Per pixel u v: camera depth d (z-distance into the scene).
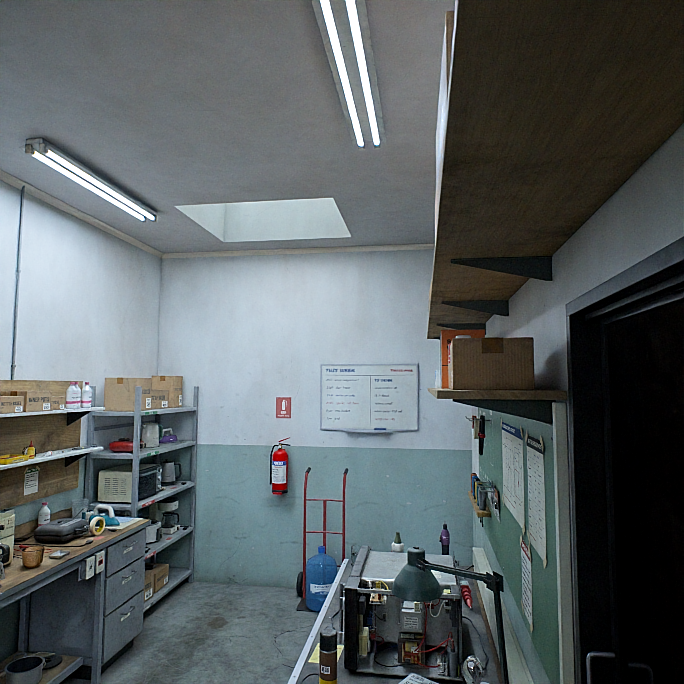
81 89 2.382
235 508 5.040
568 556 1.122
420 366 4.881
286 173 3.314
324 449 4.955
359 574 1.915
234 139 2.859
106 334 4.423
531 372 1.183
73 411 3.649
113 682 3.323
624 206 0.816
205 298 5.262
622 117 0.612
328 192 3.636
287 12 1.886
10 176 3.364
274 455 4.866
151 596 4.353
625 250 0.813
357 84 2.285
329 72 2.245
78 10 1.880
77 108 2.546
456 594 1.758
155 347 5.233
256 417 5.082
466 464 4.747
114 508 4.055
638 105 0.586
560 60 0.505
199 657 3.633
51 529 3.297
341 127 2.722
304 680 1.731
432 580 1.615
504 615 1.975
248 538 4.998
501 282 1.581
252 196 3.719
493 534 2.263
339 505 4.892
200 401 5.182
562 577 1.120
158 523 4.594
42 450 3.643
